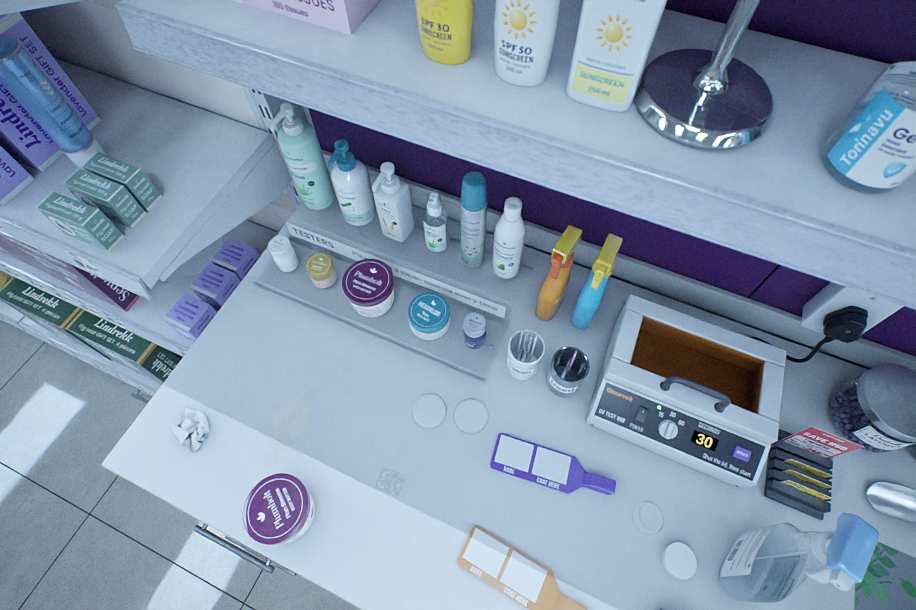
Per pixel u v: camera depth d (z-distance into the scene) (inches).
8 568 57.91
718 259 31.47
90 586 57.09
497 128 17.19
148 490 28.75
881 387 28.52
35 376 69.65
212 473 29.21
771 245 16.18
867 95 15.41
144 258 30.52
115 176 30.45
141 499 61.79
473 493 28.81
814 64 19.04
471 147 18.26
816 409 31.52
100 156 31.28
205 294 42.15
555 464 29.50
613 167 16.53
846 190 15.84
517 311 34.83
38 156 33.42
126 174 30.54
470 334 31.14
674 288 34.67
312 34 19.66
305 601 56.57
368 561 27.02
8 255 47.11
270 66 19.44
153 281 30.70
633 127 17.19
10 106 30.97
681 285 34.12
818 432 27.23
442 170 35.62
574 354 28.55
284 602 56.50
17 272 46.81
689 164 16.34
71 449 64.72
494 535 27.72
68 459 64.09
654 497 28.80
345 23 19.33
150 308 44.58
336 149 30.25
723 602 26.23
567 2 20.96
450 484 29.04
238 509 28.25
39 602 56.26
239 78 20.54
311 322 34.24
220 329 33.90
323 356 32.99
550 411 31.28
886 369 29.08
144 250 30.82
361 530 27.78
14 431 65.81
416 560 27.07
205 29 19.63
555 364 32.01
